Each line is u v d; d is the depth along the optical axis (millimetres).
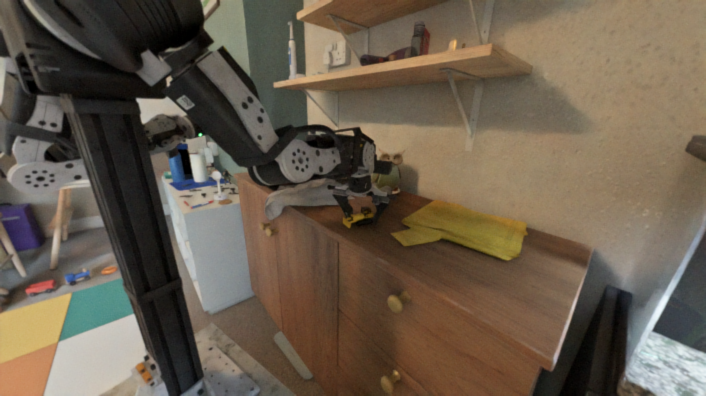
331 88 1027
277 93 1228
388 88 923
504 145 672
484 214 699
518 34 602
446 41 732
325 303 717
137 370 436
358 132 430
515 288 412
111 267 1695
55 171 414
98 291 1491
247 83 285
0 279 1577
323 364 815
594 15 503
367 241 553
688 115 443
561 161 588
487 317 350
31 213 1932
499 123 670
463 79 699
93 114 306
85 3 173
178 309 441
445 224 617
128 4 189
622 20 477
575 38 530
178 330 440
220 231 1254
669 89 452
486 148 708
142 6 197
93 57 263
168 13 215
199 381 492
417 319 452
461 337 388
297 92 1297
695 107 436
